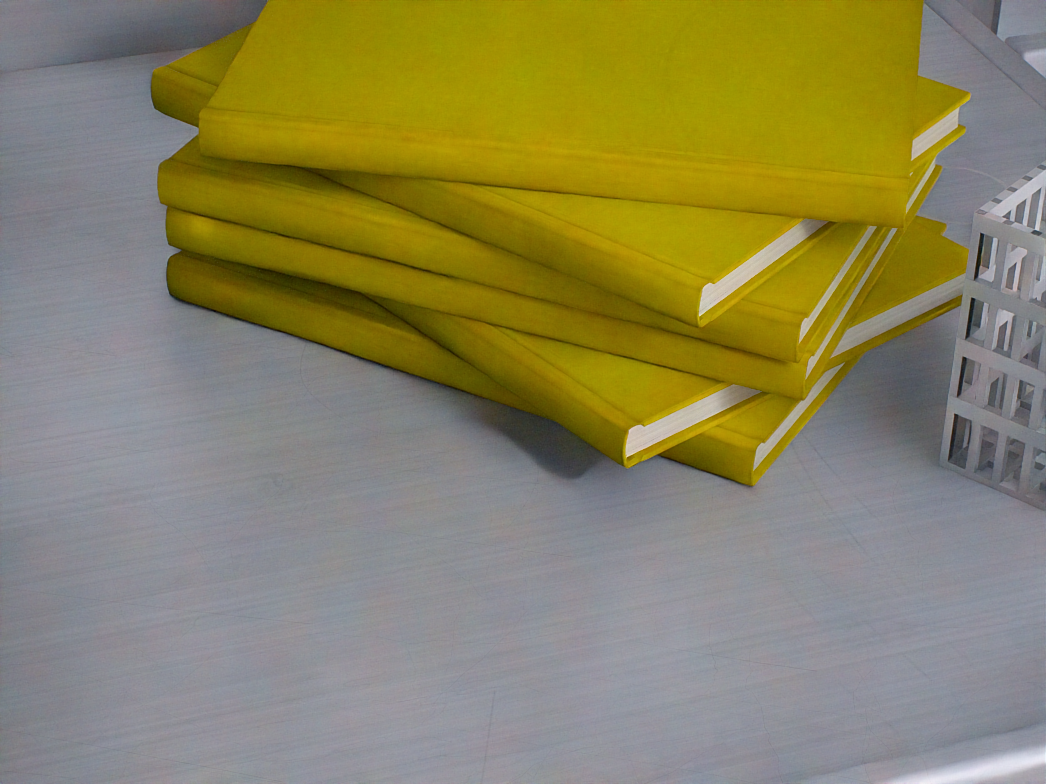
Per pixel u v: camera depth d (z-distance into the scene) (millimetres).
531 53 1210
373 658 1043
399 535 1112
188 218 1208
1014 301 1103
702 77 1195
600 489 1145
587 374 1142
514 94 1175
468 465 1157
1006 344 1169
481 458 1162
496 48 1214
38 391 1197
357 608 1069
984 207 1101
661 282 1091
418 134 1140
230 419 1182
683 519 1128
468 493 1139
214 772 983
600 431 1120
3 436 1165
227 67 1237
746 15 1252
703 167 1124
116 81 1461
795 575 1097
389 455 1162
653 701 1026
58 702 1014
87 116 1425
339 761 991
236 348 1232
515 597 1079
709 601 1080
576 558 1102
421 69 1193
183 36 1495
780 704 1026
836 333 1171
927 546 1117
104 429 1172
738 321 1111
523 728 1010
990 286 1109
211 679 1029
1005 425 1134
